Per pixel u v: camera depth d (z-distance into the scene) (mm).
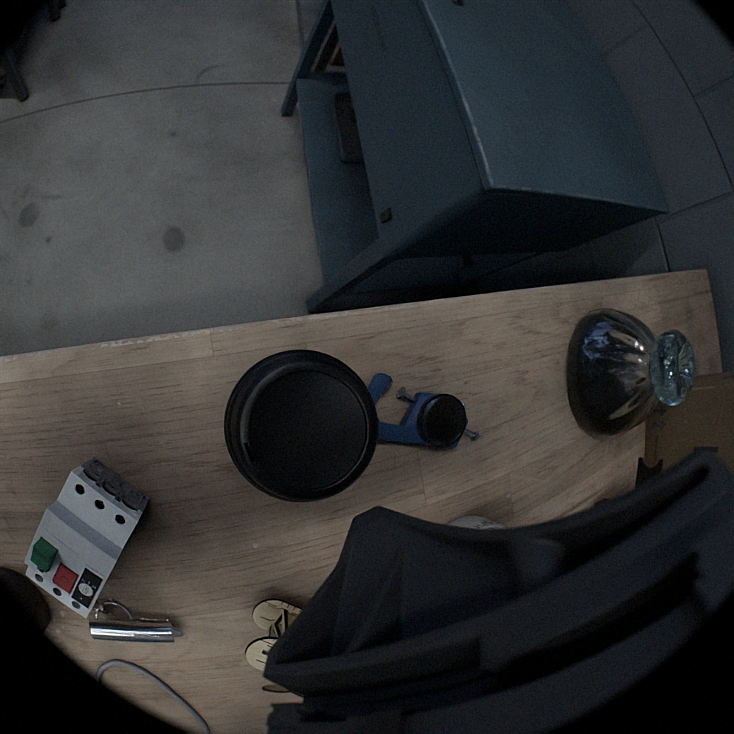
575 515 60
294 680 58
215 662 199
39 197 916
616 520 54
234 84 1215
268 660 64
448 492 290
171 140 1109
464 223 515
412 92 499
